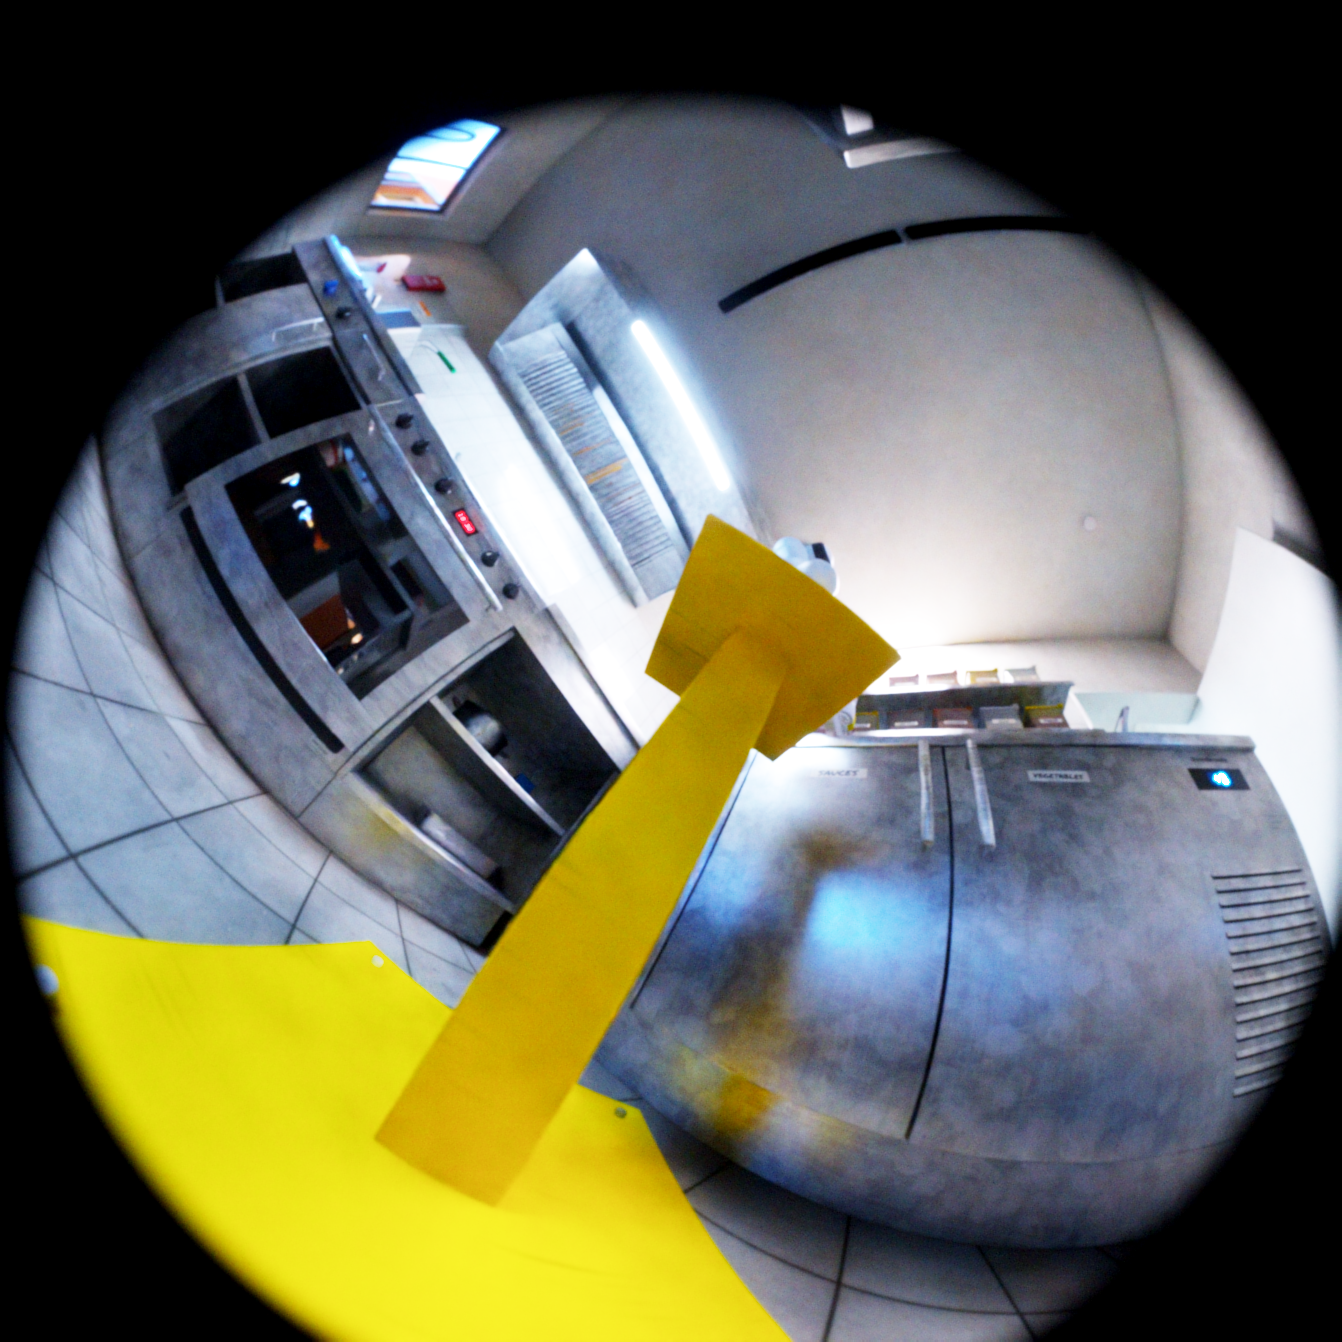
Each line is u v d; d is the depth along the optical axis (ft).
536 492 4.452
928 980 1.005
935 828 1.488
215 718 0.850
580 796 3.519
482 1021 0.498
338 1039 0.433
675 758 0.980
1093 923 0.673
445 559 1.910
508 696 3.564
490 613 2.281
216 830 0.528
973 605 4.966
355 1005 0.614
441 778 3.688
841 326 2.261
